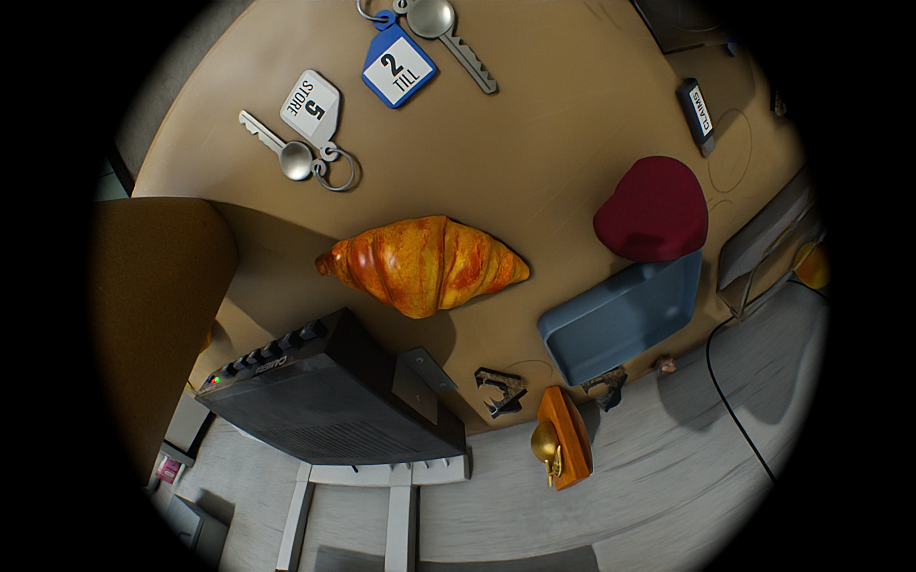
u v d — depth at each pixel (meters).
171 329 0.067
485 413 0.291
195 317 0.087
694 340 0.247
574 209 0.139
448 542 0.222
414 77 0.092
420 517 0.263
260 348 0.193
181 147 0.089
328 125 0.101
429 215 0.139
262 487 0.377
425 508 0.273
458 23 0.079
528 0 0.070
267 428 0.217
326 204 0.129
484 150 0.118
